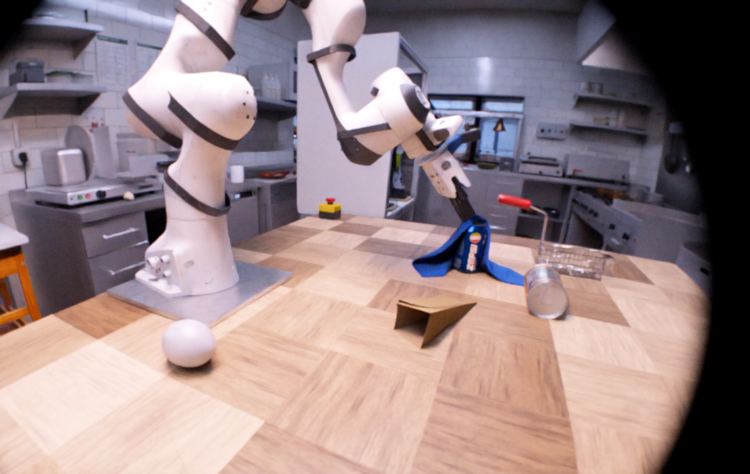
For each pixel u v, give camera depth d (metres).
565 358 0.489
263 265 0.834
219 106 0.517
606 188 2.900
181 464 0.314
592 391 0.417
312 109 2.002
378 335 0.546
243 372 0.451
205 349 0.431
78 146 1.476
